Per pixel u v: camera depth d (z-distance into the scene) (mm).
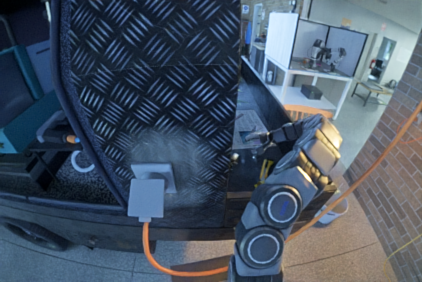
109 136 308
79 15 192
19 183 612
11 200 501
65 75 242
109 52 217
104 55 217
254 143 970
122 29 208
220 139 328
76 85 233
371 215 1375
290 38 2010
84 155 795
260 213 199
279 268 186
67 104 267
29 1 573
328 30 2644
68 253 1108
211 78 248
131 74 234
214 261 534
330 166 218
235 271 192
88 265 1071
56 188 624
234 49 228
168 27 213
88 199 604
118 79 237
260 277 186
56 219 579
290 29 1973
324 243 1284
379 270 1015
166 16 207
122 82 241
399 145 1104
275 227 193
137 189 323
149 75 238
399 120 1092
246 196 474
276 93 3094
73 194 612
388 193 1201
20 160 560
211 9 208
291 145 791
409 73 930
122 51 218
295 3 2448
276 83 3951
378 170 1340
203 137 322
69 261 1059
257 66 4189
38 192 593
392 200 1147
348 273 1054
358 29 4322
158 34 215
